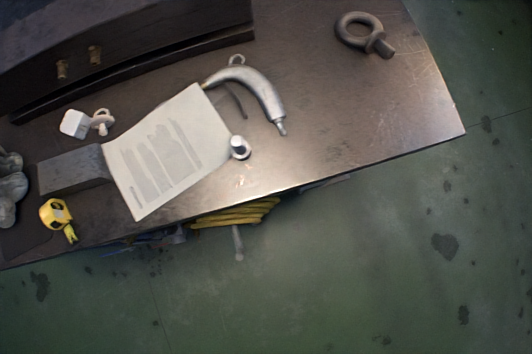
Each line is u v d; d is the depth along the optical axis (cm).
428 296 111.1
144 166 48.0
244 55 51.0
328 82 49.9
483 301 109.7
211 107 49.4
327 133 48.4
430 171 119.6
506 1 135.8
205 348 109.3
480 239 114.3
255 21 52.2
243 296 112.8
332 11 52.4
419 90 49.6
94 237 46.2
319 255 115.0
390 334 108.9
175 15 39.4
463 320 108.6
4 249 45.6
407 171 119.8
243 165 47.8
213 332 110.5
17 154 46.9
